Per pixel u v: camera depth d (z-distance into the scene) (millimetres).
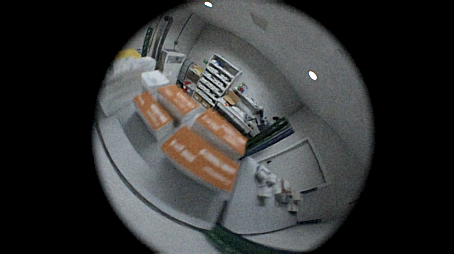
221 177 214
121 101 106
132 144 138
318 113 1115
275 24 264
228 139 316
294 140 1506
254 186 394
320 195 468
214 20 658
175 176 204
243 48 1401
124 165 93
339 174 388
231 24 666
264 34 560
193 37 1176
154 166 171
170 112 281
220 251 65
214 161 229
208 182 183
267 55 1257
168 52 872
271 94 2011
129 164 108
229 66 1823
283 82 1681
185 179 221
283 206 446
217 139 294
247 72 1832
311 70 512
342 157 446
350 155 333
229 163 259
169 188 170
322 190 487
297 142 1389
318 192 518
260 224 259
